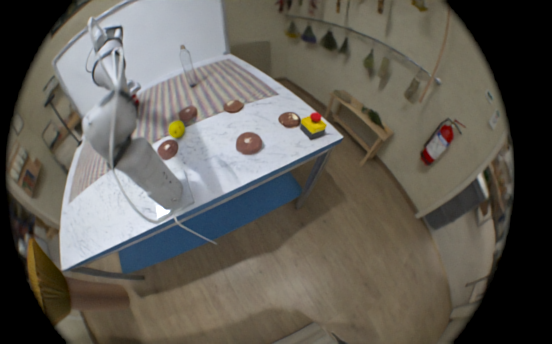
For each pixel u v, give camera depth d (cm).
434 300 51.7
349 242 107.3
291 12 133.1
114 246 34.8
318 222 117.9
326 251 105.5
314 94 195.8
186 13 67.4
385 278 86.0
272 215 122.6
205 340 68.7
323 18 106.1
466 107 29.2
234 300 88.8
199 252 107.4
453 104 41.4
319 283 93.1
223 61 103.2
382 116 118.2
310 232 114.2
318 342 45.1
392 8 38.4
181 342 64.4
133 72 82.6
